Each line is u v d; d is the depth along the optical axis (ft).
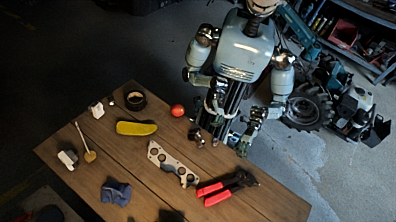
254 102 8.422
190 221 3.123
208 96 5.010
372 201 6.828
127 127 3.742
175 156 3.662
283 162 7.078
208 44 3.885
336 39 10.246
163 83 8.123
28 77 7.160
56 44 8.287
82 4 10.117
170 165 3.546
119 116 3.916
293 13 6.819
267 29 3.870
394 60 11.417
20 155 5.677
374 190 7.082
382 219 6.543
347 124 6.980
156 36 9.685
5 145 5.767
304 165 7.159
